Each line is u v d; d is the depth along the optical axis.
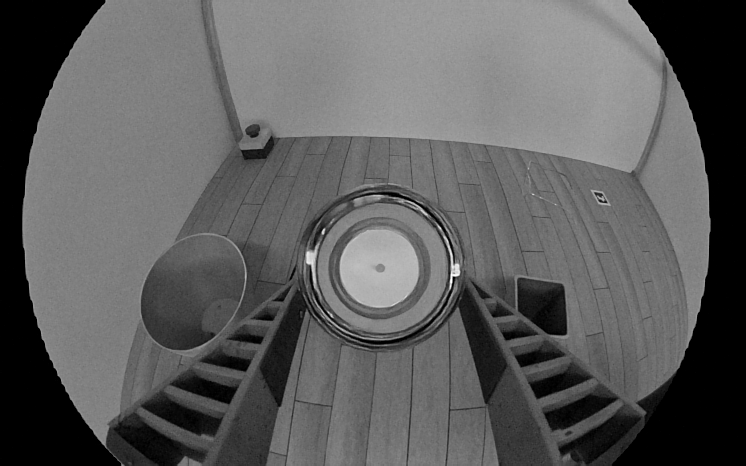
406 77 0.587
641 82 0.388
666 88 0.311
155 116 0.398
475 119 0.647
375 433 0.285
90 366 0.208
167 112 0.431
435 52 0.529
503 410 0.057
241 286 0.399
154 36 0.314
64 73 0.106
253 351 0.070
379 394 0.322
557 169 0.633
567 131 0.611
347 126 0.706
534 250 0.464
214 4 0.430
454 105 0.626
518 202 0.549
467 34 0.481
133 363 0.316
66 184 0.202
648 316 0.320
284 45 0.538
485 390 0.070
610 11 0.271
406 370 0.344
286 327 0.087
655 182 0.522
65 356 0.144
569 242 0.471
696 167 0.240
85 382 0.174
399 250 0.138
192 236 0.356
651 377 0.219
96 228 0.281
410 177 0.607
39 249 0.133
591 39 0.382
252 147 0.651
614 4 0.234
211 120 0.599
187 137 0.516
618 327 0.330
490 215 0.526
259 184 0.611
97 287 0.275
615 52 0.371
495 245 0.477
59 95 0.122
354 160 0.654
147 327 0.262
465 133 0.683
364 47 0.538
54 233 0.177
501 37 0.468
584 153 0.649
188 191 0.546
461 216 0.527
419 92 0.613
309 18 0.486
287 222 0.530
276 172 0.637
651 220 0.496
